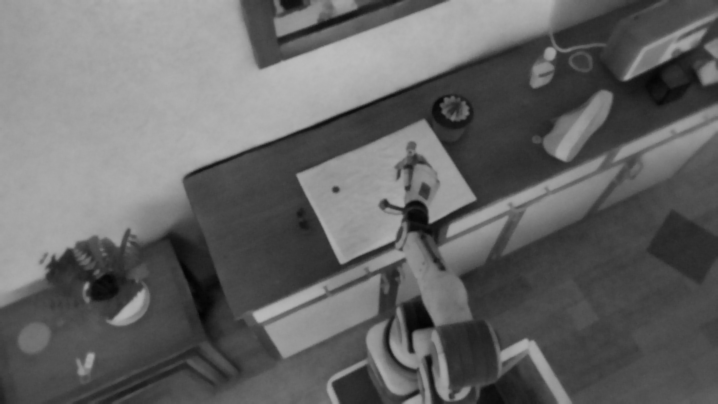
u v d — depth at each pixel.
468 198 1.647
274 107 1.622
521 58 1.863
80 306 1.550
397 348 1.532
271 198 1.648
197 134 1.573
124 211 1.721
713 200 2.579
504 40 1.857
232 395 2.220
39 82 1.206
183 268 2.003
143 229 1.848
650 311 2.365
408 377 1.622
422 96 1.799
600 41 1.893
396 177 1.643
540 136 1.739
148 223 1.832
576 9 1.893
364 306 2.009
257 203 1.641
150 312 1.763
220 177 1.676
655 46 1.694
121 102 1.354
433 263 1.200
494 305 2.373
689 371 2.265
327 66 1.575
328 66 1.577
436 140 1.730
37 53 1.147
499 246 2.157
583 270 2.438
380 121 1.759
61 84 1.235
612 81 1.825
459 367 0.975
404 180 1.503
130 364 1.698
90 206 1.629
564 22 1.927
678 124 1.851
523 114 1.772
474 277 2.424
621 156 1.868
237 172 1.683
